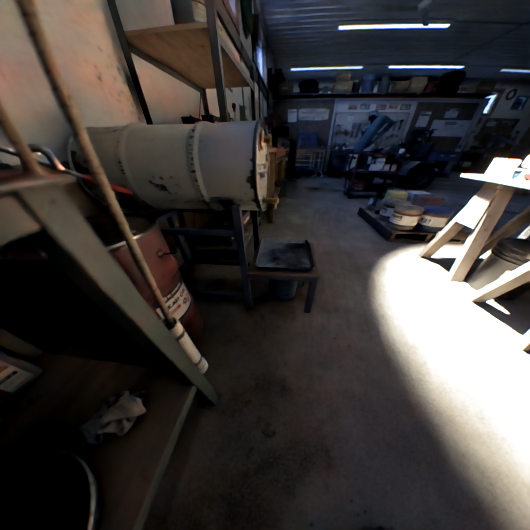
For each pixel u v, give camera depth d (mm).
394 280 1285
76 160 609
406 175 4190
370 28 3922
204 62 983
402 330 929
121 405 388
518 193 3998
